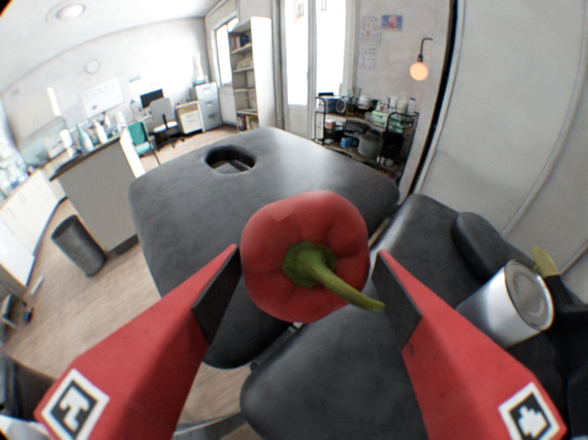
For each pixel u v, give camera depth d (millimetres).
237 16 1914
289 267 99
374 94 1521
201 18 2375
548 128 363
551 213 510
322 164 529
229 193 414
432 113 860
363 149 1412
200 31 2592
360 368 185
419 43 938
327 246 100
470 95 645
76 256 812
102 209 922
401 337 62
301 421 142
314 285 102
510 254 223
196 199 394
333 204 97
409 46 1011
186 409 516
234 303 250
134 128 1557
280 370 195
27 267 725
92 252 951
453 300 238
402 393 153
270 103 2485
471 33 423
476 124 705
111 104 2225
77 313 713
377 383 168
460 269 280
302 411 151
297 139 662
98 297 855
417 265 296
